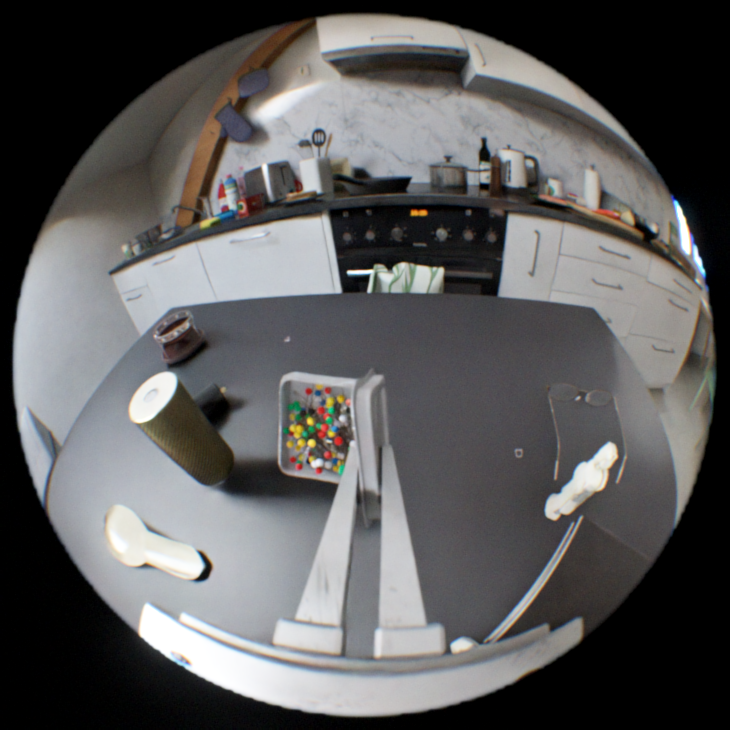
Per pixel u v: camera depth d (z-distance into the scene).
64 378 0.818
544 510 0.232
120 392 0.474
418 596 0.059
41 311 0.565
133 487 0.290
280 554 0.236
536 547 0.203
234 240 0.897
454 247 0.831
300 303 0.652
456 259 0.858
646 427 0.259
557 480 0.255
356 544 0.243
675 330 0.686
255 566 0.224
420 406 0.376
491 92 0.675
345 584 0.067
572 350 0.422
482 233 0.774
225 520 0.266
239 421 0.386
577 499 0.179
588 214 0.655
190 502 0.282
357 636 0.163
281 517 0.271
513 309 0.542
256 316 0.633
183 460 0.228
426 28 0.291
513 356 0.430
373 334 0.518
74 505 0.225
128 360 0.579
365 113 0.930
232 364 0.497
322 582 0.066
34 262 0.342
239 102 0.835
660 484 0.176
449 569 0.209
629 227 0.582
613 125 0.292
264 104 0.896
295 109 0.929
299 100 0.888
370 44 0.447
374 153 1.085
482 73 0.471
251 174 0.975
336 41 0.433
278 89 0.835
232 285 1.084
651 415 0.270
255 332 0.576
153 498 0.280
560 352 0.422
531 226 0.709
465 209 0.734
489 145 0.927
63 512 0.193
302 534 0.255
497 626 0.145
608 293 0.760
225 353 0.529
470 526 0.241
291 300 0.672
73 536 0.163
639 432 0.259
